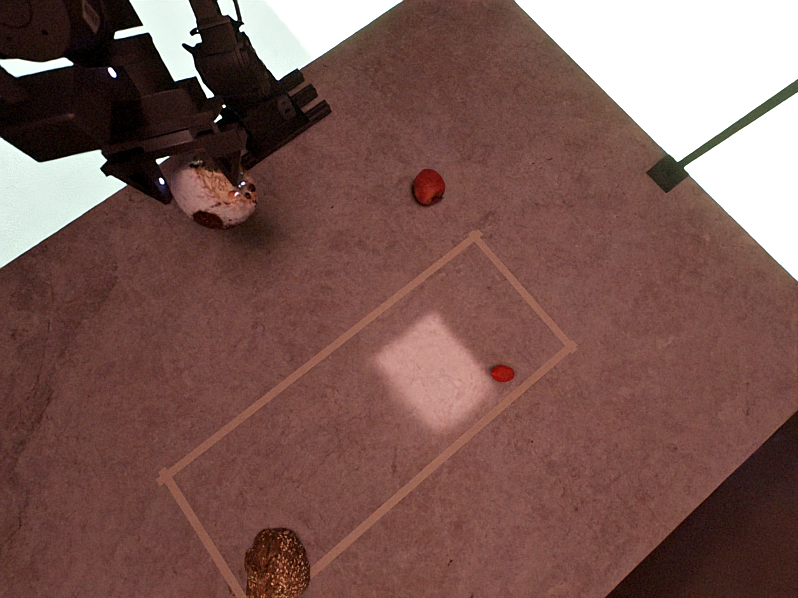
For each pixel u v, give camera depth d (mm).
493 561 569
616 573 567
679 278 648
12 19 179
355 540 573
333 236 659
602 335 630
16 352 621
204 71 490
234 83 511
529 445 599
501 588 563
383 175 680
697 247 658
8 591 560
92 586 561
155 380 614
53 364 618
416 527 577
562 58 724
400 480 589
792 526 520
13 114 174
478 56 724
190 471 590
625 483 590
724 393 615
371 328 631
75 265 648
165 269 647
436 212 668
